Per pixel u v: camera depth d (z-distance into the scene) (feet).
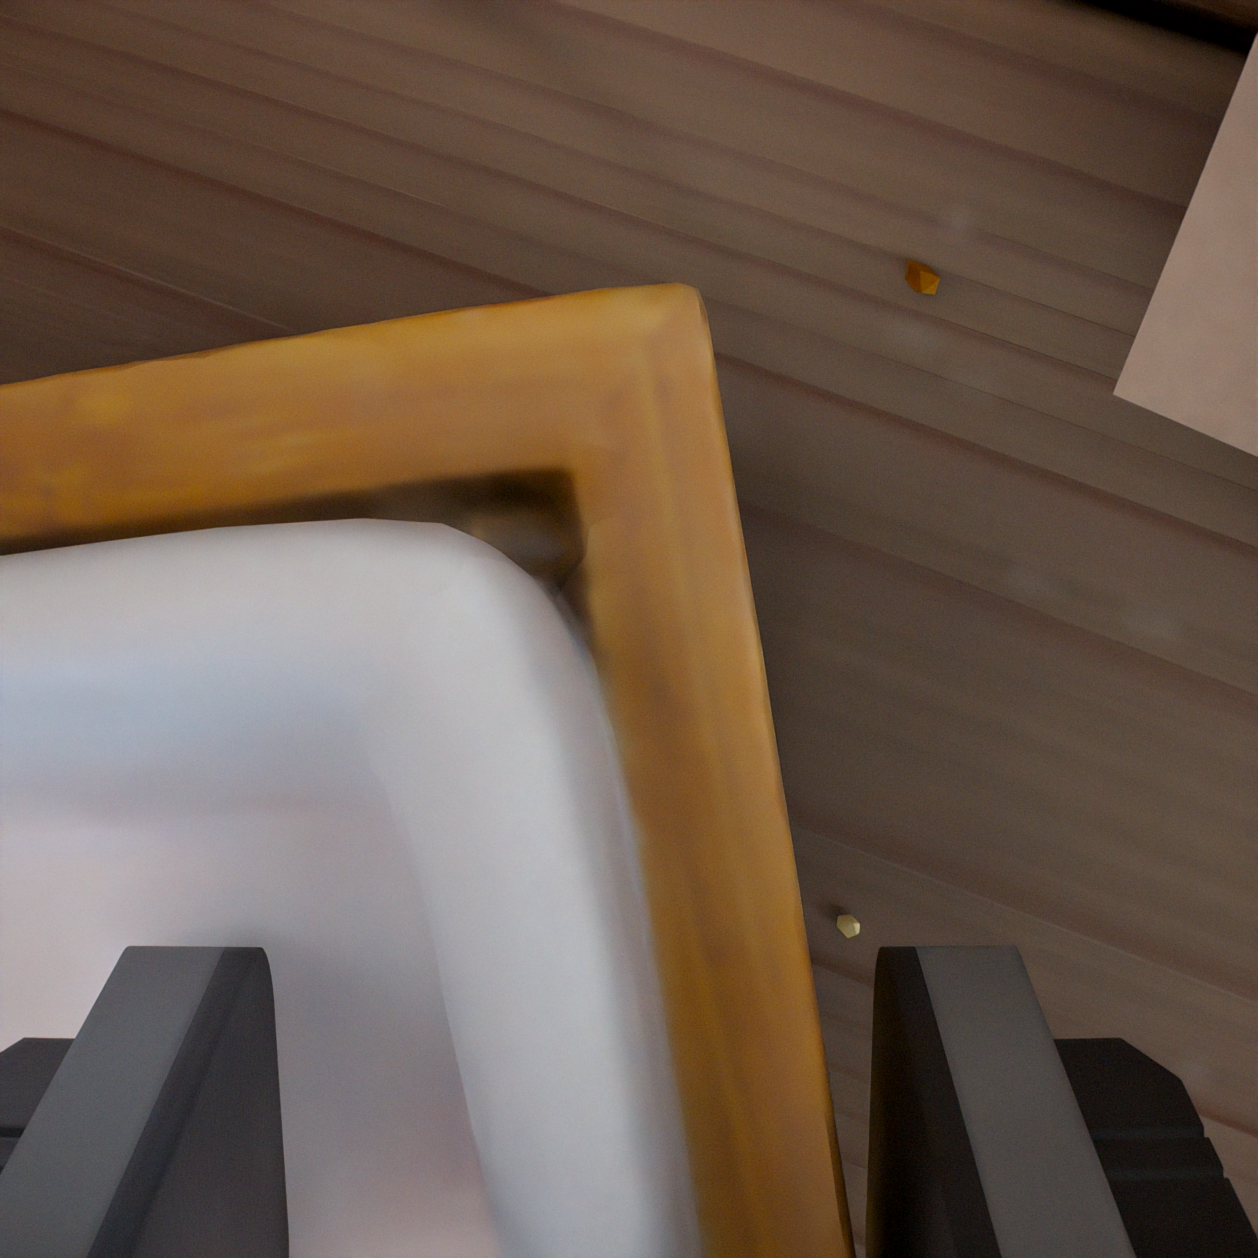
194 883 0.408
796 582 0.440
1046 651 0.428
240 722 0.315
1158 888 0.432
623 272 0.435
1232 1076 0.436
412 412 0.326
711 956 0.330
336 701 0.299
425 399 0.325
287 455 0.333
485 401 0.322
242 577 0.294
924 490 0.427
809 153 0.418
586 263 0.437
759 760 0.322
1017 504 0.423
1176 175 0.399
